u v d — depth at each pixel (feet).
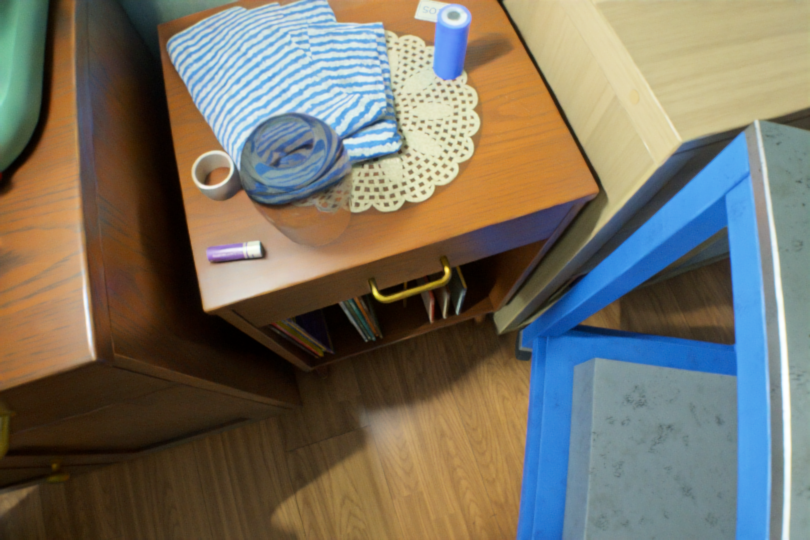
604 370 2.417
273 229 1.494
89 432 1.845
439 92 1.638
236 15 1.715
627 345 2.783
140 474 3.290
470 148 1.564
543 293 2.516
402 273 1.694
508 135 1.581
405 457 3.296
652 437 2.304
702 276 3.651
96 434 1.928
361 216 1.501
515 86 1.644
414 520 3.165
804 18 1.307
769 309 0.919
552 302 3.486
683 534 2.152
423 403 3.408
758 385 0.925
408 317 2.971
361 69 1.598
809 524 0.756
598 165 1.581
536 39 1.710
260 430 3.375
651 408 2.349
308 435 3.357
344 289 1.659
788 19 1.304
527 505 2.563
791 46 1.268
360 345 2.923
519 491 3.205
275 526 3.170
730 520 2.160
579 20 1.412
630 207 1.561
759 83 1.222
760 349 0.937
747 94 1.210
